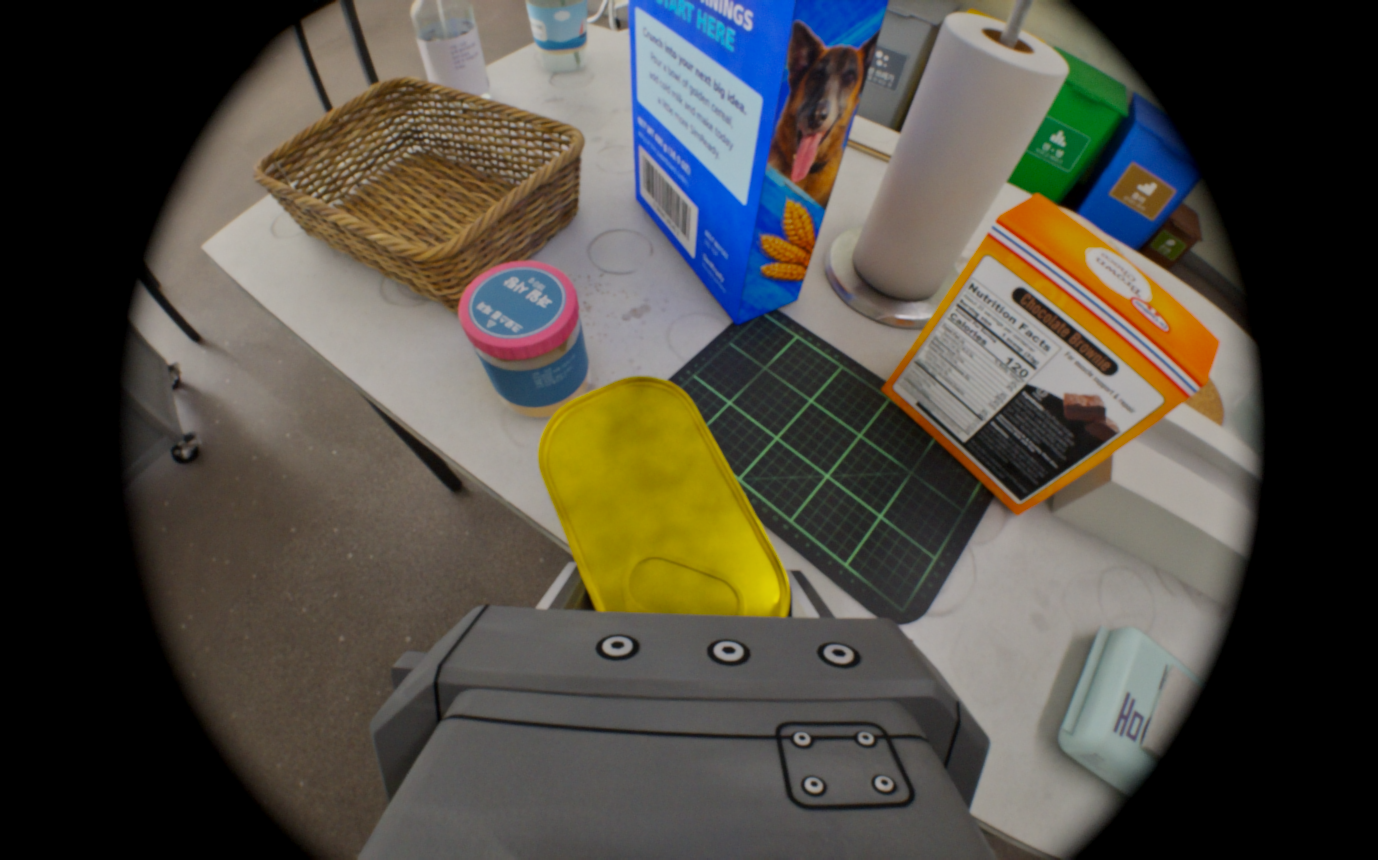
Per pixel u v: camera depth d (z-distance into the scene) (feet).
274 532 3.477
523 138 1.634
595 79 2.233
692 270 1.628
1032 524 1.256
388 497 3.681
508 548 3.557
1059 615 1.140
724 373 1.422
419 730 0.274
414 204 1.704
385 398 1.331
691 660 0.294
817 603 0.456
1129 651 0.966
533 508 1.205
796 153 1.066
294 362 4.228
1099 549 1.229
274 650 3.076
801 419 1.361
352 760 2.808
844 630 0.331
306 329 1.433
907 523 1.230
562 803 0.198
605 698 0.268
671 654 0.299
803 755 0.231
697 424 0.567
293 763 2.744
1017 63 0.920
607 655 0.294
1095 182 5.216
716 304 1.561
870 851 0.177
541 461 0.548
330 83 6.807
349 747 2.844
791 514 1.225
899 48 5.175
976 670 1.073
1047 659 1.087
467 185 1.754
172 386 4.004
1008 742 0.997
